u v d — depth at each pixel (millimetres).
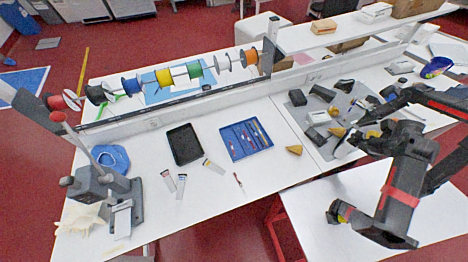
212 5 4427
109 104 1224
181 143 1014
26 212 1704
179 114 1068
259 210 1639
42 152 2084
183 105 1052
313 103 1165
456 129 2094
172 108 1041
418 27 1293
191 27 3847
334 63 1317
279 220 1584
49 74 2971
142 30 3834
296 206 862
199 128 1076
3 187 1857
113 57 3240
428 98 708
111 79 1387
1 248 1549
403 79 1146
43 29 3908
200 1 4711
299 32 1028
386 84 1253
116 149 994
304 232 797
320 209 851
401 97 780
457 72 1369
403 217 431
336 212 724
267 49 982
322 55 1488
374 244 766
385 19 1071
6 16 3482
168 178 888
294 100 1133
